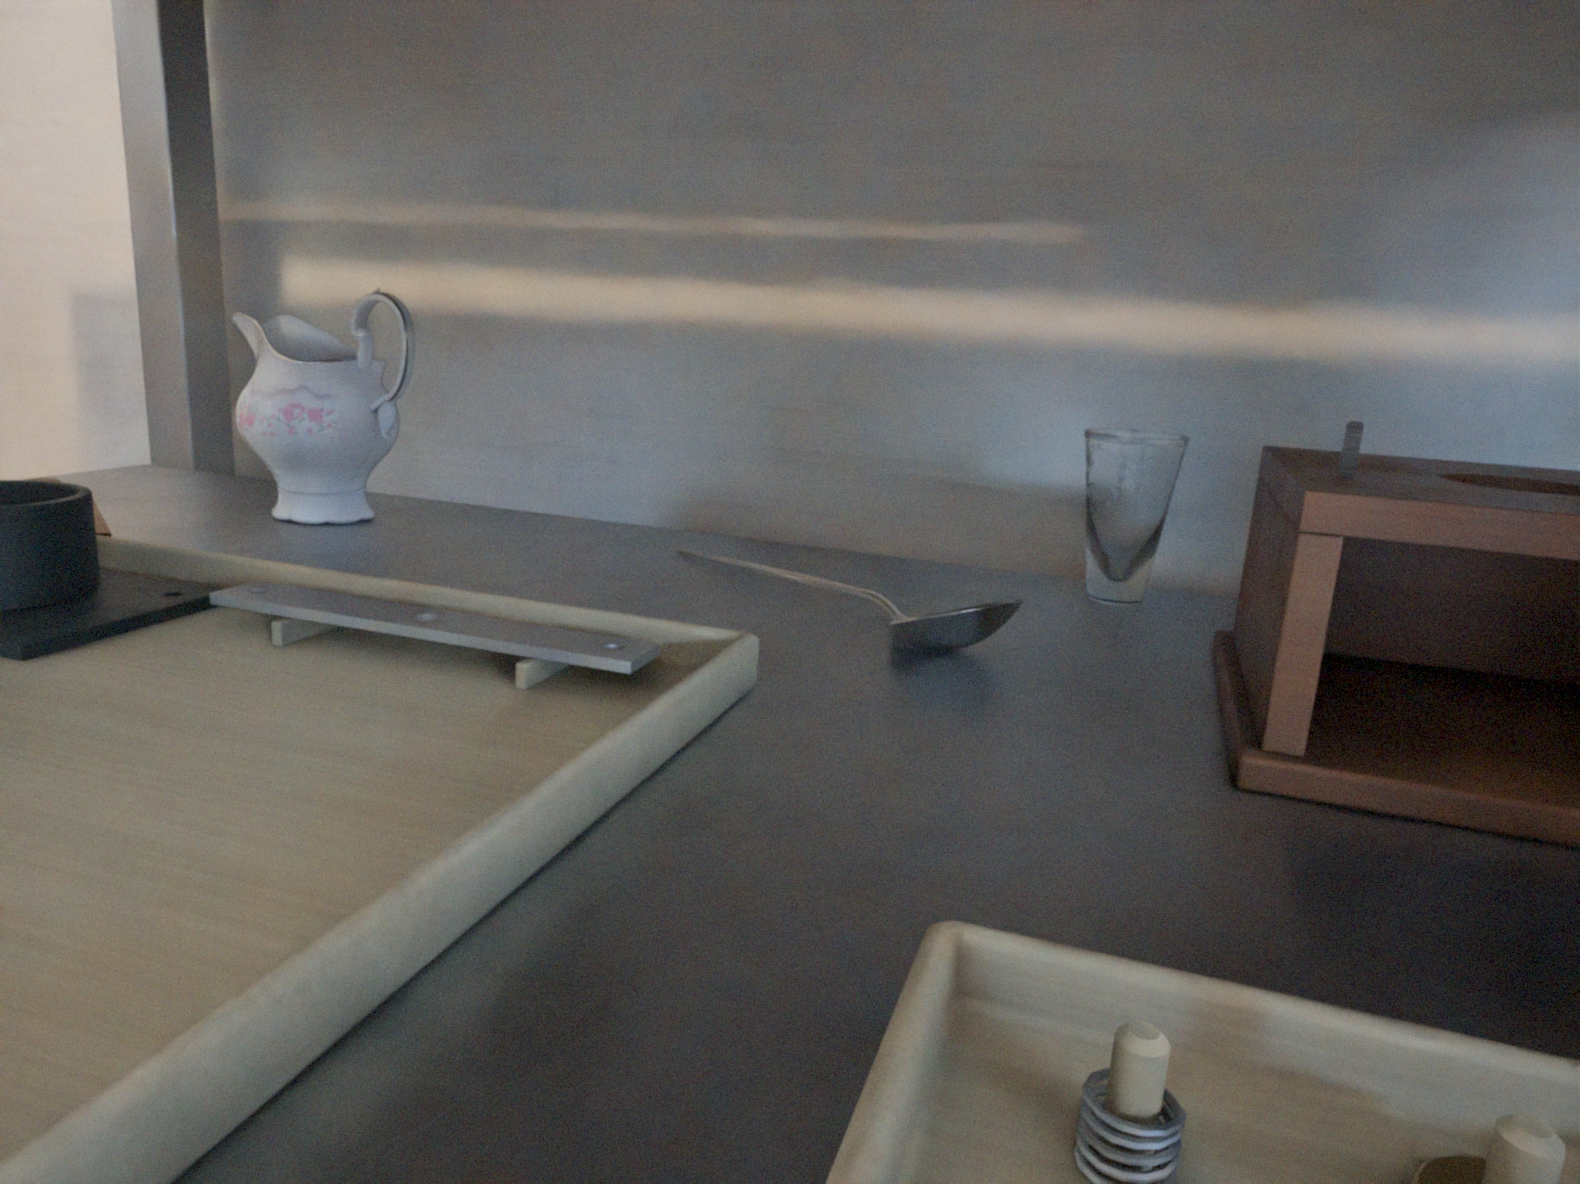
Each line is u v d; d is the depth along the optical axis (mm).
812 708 343
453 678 337
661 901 226
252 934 198
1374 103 524
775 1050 183
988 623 391
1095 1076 156
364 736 289
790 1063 180
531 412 702
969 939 187
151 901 207
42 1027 171
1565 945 231
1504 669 385
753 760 301
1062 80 564
